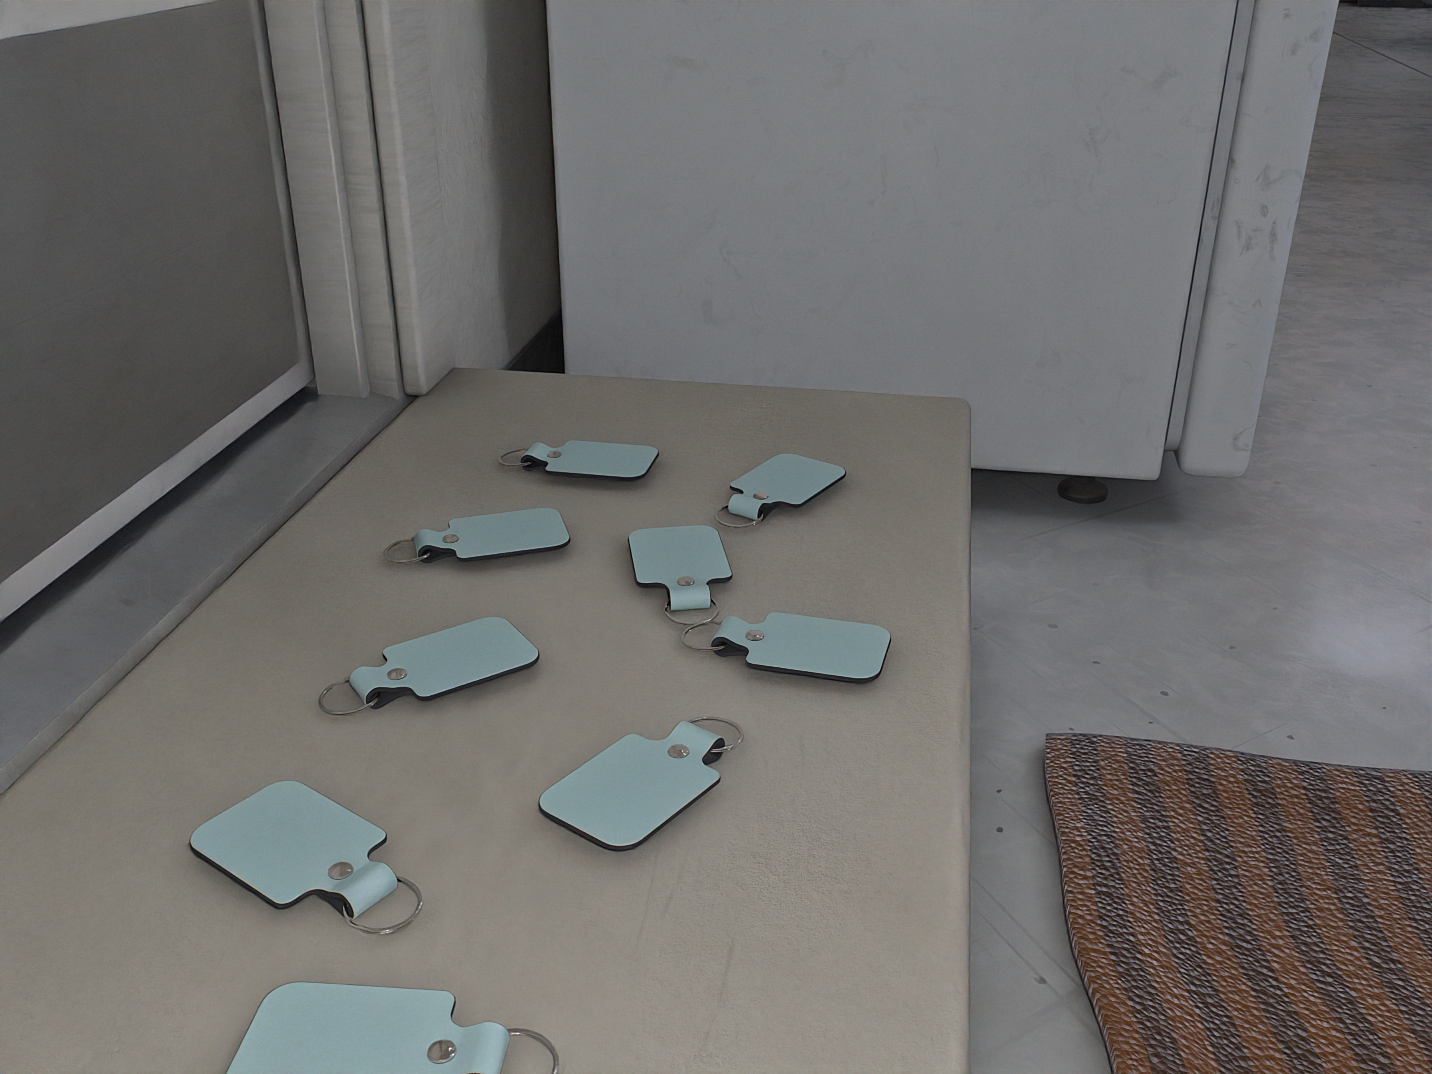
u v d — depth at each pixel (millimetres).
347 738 524
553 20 947
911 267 982
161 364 680
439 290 868
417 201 820
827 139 952
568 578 642
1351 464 1146
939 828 476
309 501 720
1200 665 856
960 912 439
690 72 948
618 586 635
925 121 936
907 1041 389
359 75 769
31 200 574
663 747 506
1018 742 780
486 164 985
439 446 788
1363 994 599
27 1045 387
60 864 457
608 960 418
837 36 921
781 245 991
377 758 512
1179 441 1020
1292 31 873
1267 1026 582
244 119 741
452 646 570
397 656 563
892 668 570
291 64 759
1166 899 652
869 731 529
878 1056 384
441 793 493
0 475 568
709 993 406
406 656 563
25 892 445
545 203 1138
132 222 646
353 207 804
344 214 799
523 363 1098
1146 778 734
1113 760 746
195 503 703
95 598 612
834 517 703
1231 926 637
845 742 522
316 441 784
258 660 575
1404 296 1596
